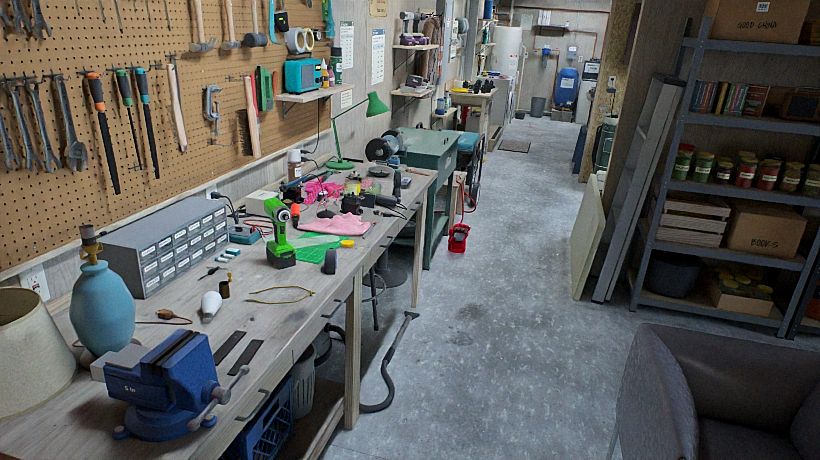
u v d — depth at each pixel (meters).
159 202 1.812
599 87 5.810
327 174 2.821
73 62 1.407
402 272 3.764
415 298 3.321
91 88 1.440
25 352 1.117
